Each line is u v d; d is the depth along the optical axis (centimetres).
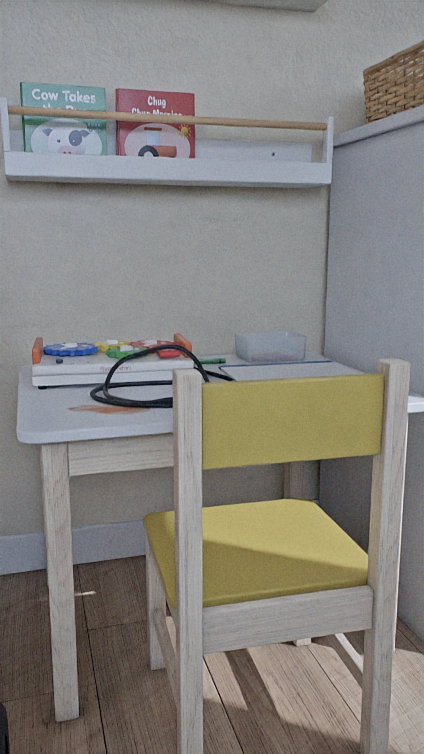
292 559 88.6
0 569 135.3
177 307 135.8
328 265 139.5
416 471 111.8
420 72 107.6
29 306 127.5
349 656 92.2
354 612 82.0
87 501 138.9
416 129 106.3
